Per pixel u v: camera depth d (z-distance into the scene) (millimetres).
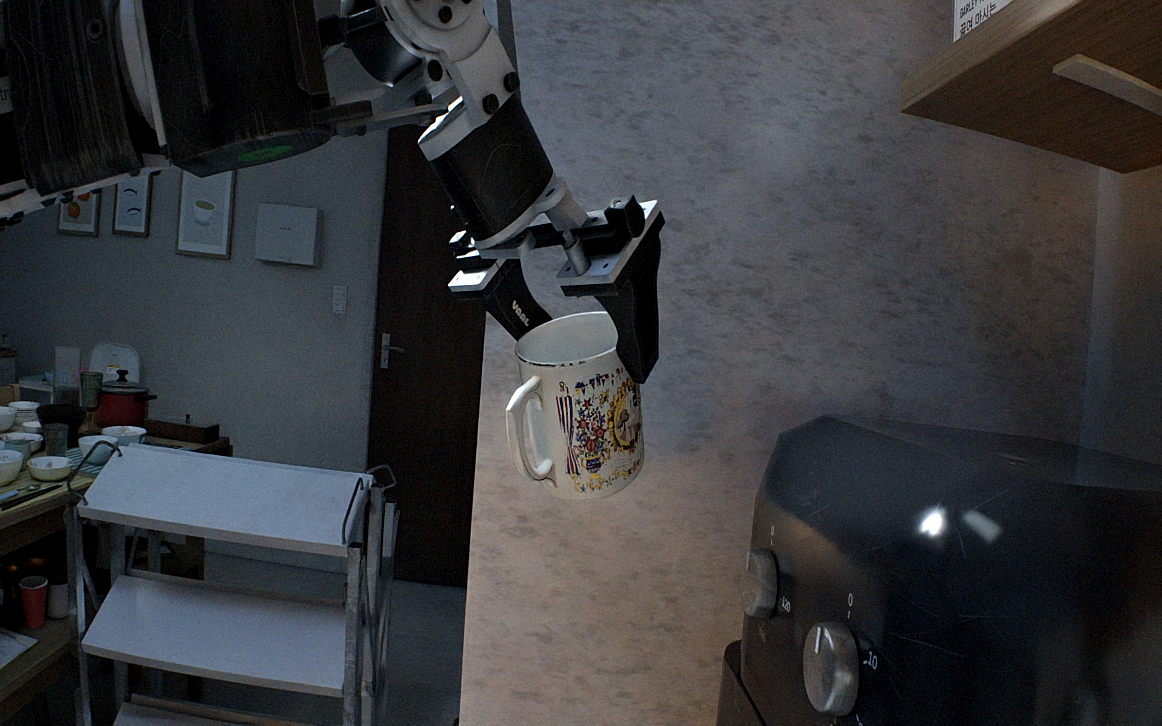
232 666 1306
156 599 1383
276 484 1405
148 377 3103
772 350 477
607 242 278
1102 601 176
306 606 1462
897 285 481
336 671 1352
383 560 1662
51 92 201
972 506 211
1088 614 176
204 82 228
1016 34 312
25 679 1143
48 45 196
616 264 272
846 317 480
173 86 224
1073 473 236
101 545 1708
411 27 251
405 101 290
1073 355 493
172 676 2059
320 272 3136
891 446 285
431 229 3161
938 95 402
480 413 466
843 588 258
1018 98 379
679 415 475
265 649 1355
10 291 3027
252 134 233
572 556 475
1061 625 178
